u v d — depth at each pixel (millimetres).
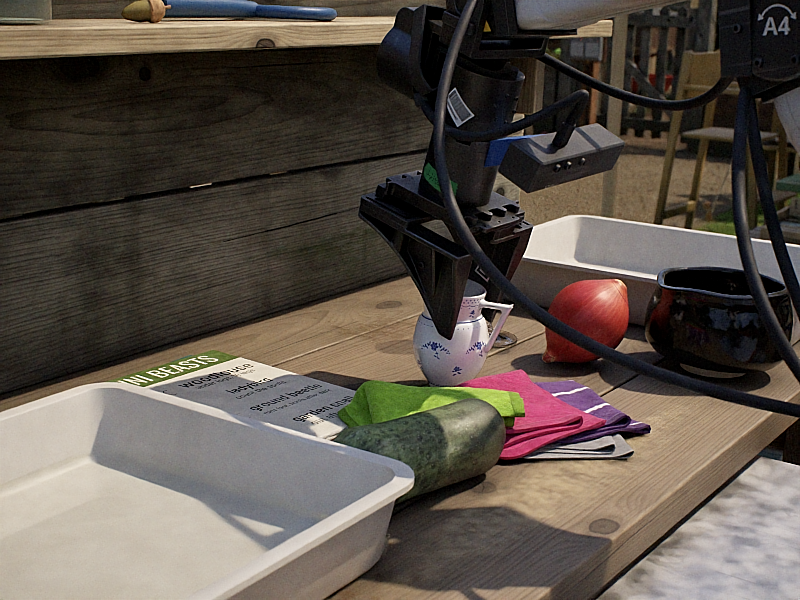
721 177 7331
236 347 1081
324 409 914
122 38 826
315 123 1197
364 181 1279
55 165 943
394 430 749
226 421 750
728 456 883
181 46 873
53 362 975
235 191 1118
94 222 986
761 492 901
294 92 1163
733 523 846
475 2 790
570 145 859
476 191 913
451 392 874
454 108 888
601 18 814
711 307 991
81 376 990
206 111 1070
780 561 790
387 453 730
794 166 6701
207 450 760
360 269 1301
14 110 903
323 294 1255
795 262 1325
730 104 8141
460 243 985
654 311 1034
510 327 1172
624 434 898
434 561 691
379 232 930
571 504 773
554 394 934
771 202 686
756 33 676
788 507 875
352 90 1236
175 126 1042
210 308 1118
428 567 683
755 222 4868
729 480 922
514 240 955
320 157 1213
